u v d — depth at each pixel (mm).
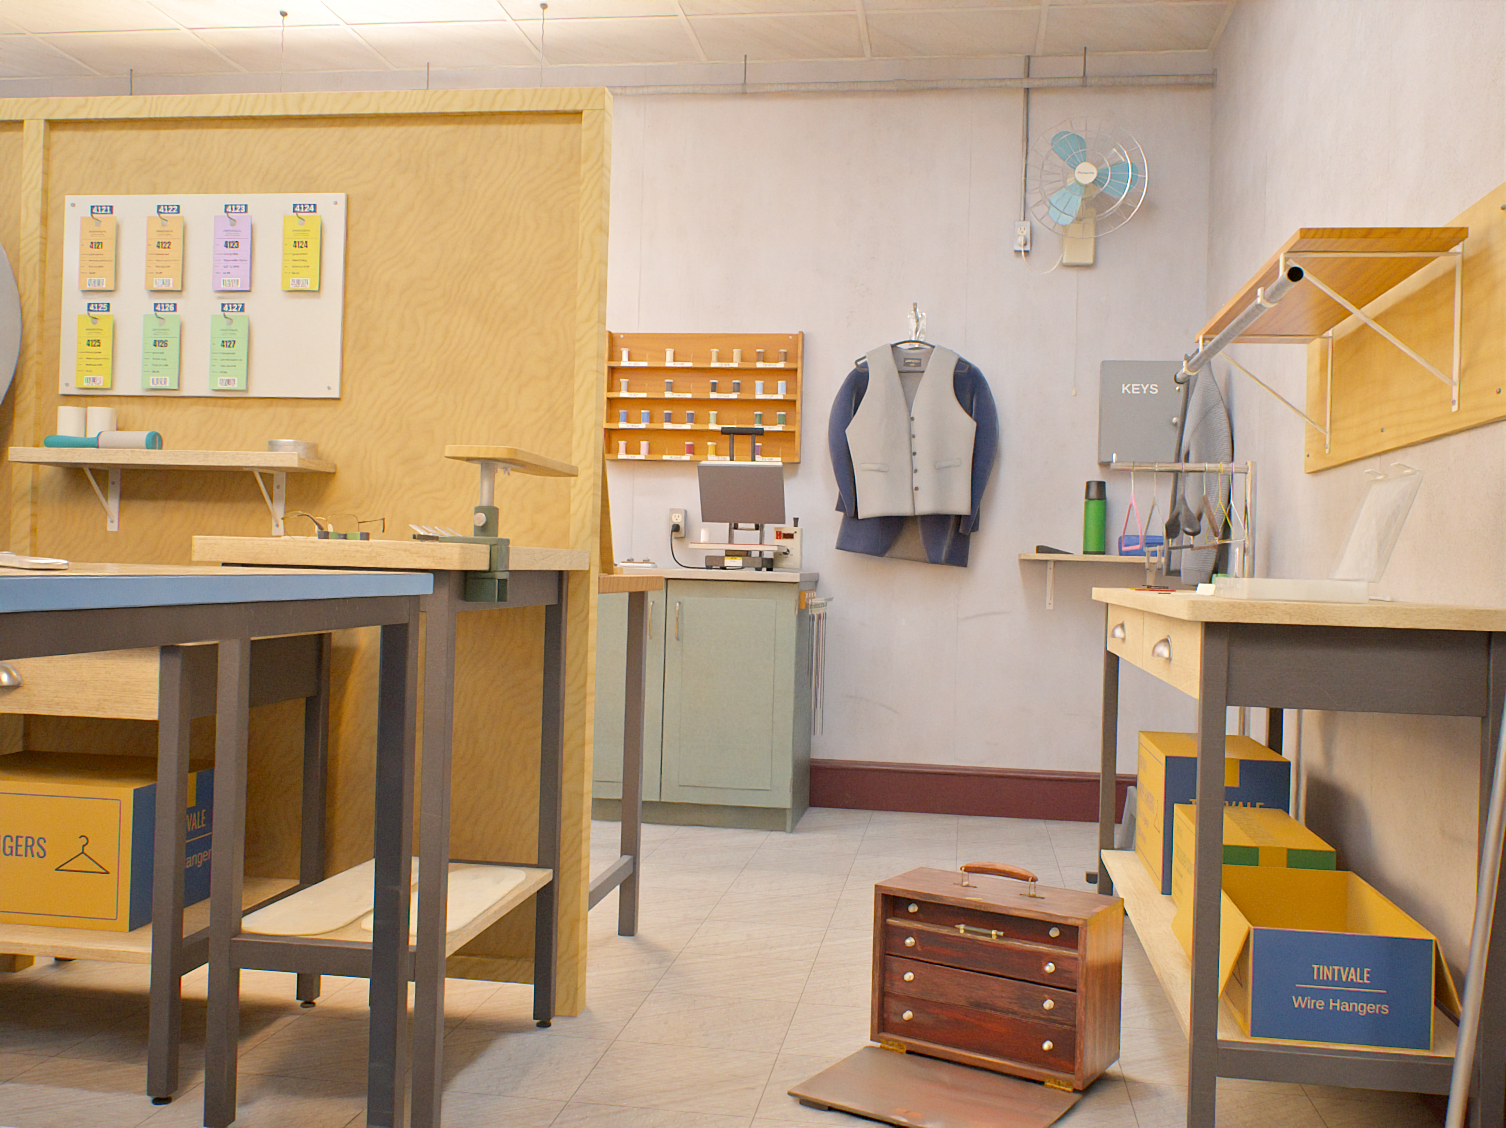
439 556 2046
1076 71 5114
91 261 2898
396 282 2829
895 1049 2547
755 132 5282
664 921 3486
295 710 2851
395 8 4874
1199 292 5043
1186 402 4529
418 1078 2079
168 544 2895
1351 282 2604
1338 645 2060
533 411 2785
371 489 2832
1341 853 3043
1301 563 3484
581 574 2746
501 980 2761
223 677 2130
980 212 5158
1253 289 2693
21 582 866
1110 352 5086
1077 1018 2372
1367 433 2872
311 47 5275
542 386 2783
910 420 4964
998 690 5131
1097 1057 2426
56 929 2365
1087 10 4713
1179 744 3248
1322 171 3386
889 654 5189
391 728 1502
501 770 2787
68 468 2929
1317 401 3295
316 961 2104
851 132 5230
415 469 2819
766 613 4681
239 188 2880
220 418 2881
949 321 5170
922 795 5151
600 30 5020
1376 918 2351
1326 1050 2067
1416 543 2595
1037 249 5127
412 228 2826
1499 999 2014
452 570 2091
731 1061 2518
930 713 5165
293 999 2793
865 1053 2527
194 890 2556
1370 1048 2081
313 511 2850
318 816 2741
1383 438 2759
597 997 2864
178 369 2868
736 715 4691
